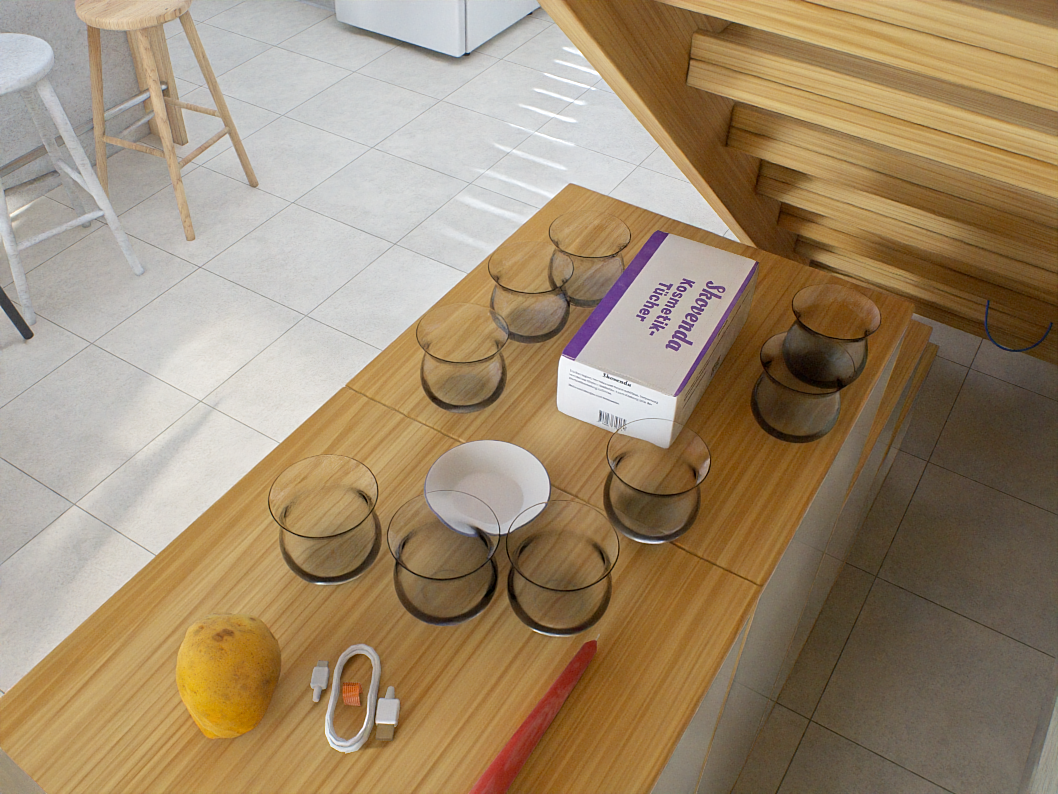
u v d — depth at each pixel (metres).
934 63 0.971
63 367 2.610
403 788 0.701
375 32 4.068
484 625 0.798
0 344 2.670
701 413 0.974
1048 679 2.012
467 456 0.903
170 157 2.868
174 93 3.288
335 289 2.865
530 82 3.784
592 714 0.745
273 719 0.736
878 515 2.313
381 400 0.977
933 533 2.278
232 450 2.415
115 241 3.011
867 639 2.074
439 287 2.882
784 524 0.878
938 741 1.912
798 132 1.554
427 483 0.871
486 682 0.762
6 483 2.324
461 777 0.708
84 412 2.495
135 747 0.717
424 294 2.857
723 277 1.011
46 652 2.009
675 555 0.851
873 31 0.985
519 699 0.752
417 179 3.285
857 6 0.981
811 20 1.012
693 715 0.759
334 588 0.820
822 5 0.999
